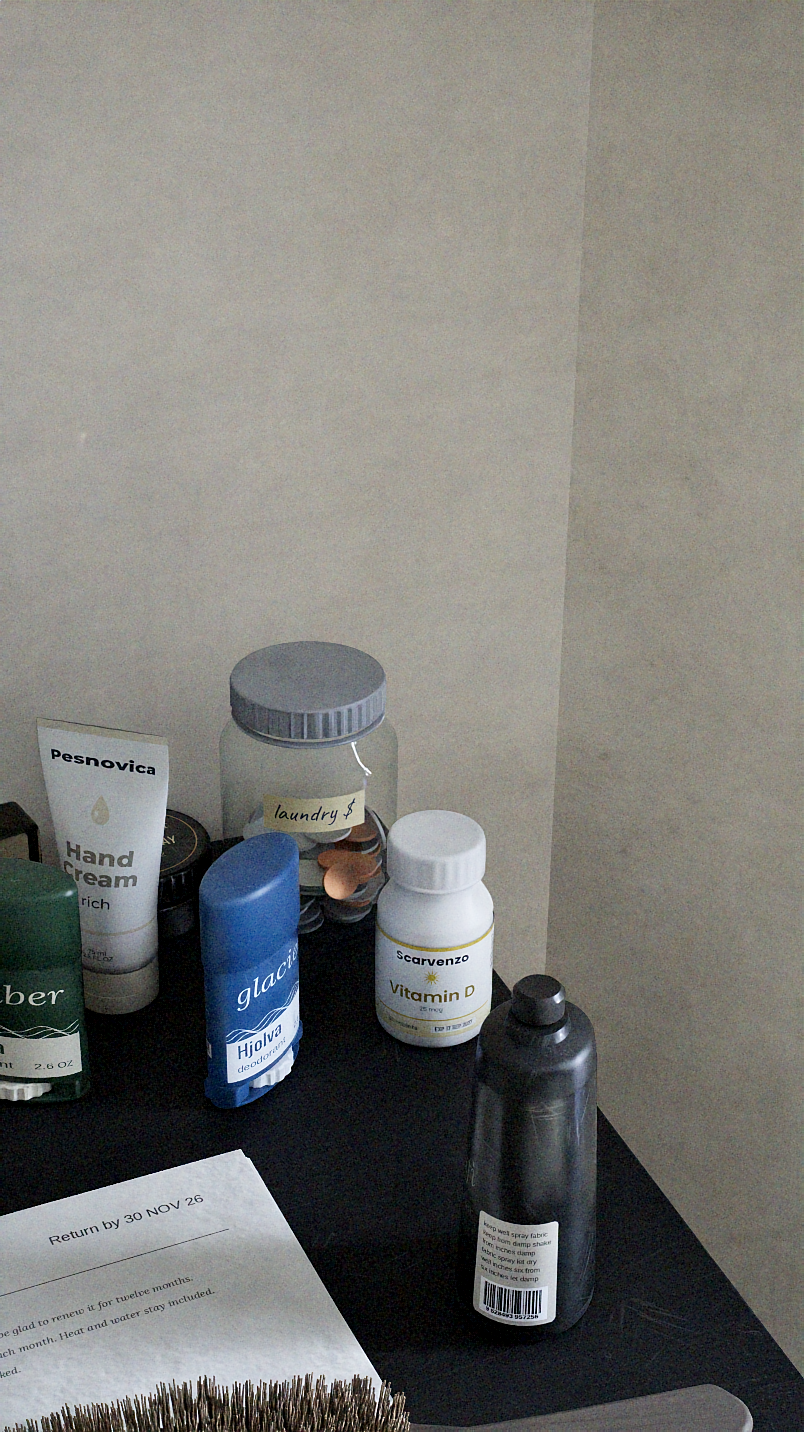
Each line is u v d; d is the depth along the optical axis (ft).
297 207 3.441
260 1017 3.075
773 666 3.860
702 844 4.080
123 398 3.476
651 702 3.990
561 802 4.164
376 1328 2.746
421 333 3.621
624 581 3.904
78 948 3.023
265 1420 2.464
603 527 3.873
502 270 3.624
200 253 3.416
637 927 4.222
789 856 4.017
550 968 4.348
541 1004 2.559
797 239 3.509
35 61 3.190
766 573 3.787
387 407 3.659
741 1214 4.430
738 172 3.499
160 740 3.135
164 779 3.164
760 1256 4.458
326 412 3.621
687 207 3.558
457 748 4.030
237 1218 2.898
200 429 3.550
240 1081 3.099
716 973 4.195
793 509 3.715
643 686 3.982
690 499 3.783
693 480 3.765
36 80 3.203
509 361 3.706
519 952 4.310
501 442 3.772
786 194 3.484
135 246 3.371
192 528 3.625
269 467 3.627
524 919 4.276
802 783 3.940
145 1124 3.092
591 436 3.805
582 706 4.052
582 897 4.242
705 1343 2.729
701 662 3.913
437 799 4.066
